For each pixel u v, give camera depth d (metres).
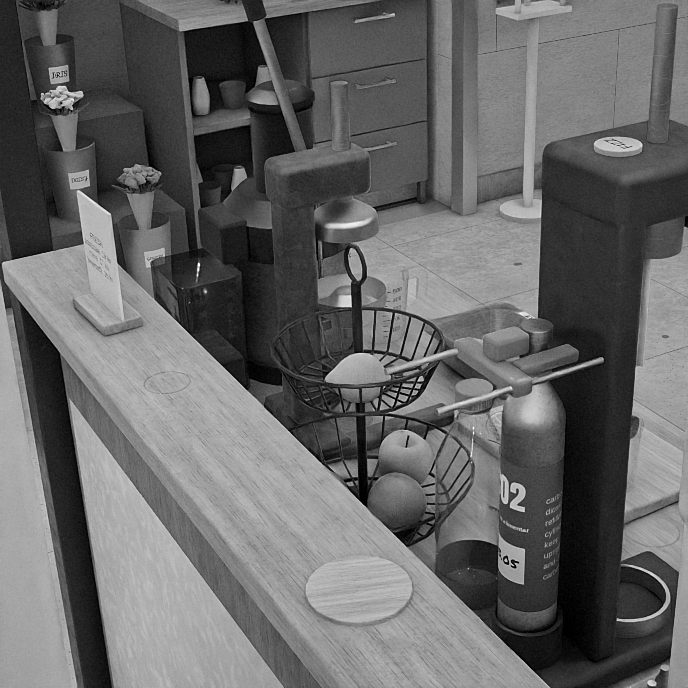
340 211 1.640
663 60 1.095
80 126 4.581
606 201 1.081
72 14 4.920
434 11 4.798
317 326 1.687
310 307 1.669
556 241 1.165
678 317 4.098
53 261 1.721
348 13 4.594
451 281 4.415
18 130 1.690
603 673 1.288
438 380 1.905
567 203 1.132
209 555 1.400
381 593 1.049
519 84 4.968
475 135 4.853
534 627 1.271
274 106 1.758
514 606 1.264
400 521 1.475
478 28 4.775
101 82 5.081
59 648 0.799
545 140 5.139
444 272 4.487
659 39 1.090
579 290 1.152
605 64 5.139
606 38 5.091
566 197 1.130
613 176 1.069
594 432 1.187
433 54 4.879
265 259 1.833
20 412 0.725
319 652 0.993
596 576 1.246
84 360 1.454
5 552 0.750
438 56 4.851
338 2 4.535
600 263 1.115
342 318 1.679
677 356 3.859
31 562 0.762
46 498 1.978
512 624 1.276
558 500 1.216
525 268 4.492
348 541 1.122
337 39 4.613
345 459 1.657
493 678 0.959
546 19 4.912
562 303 1.181
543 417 1.166
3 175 1.703
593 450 1.196
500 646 0.991
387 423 1.754
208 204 4.759
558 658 1.302
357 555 1.103
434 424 1.630
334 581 1.065
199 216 1.853
